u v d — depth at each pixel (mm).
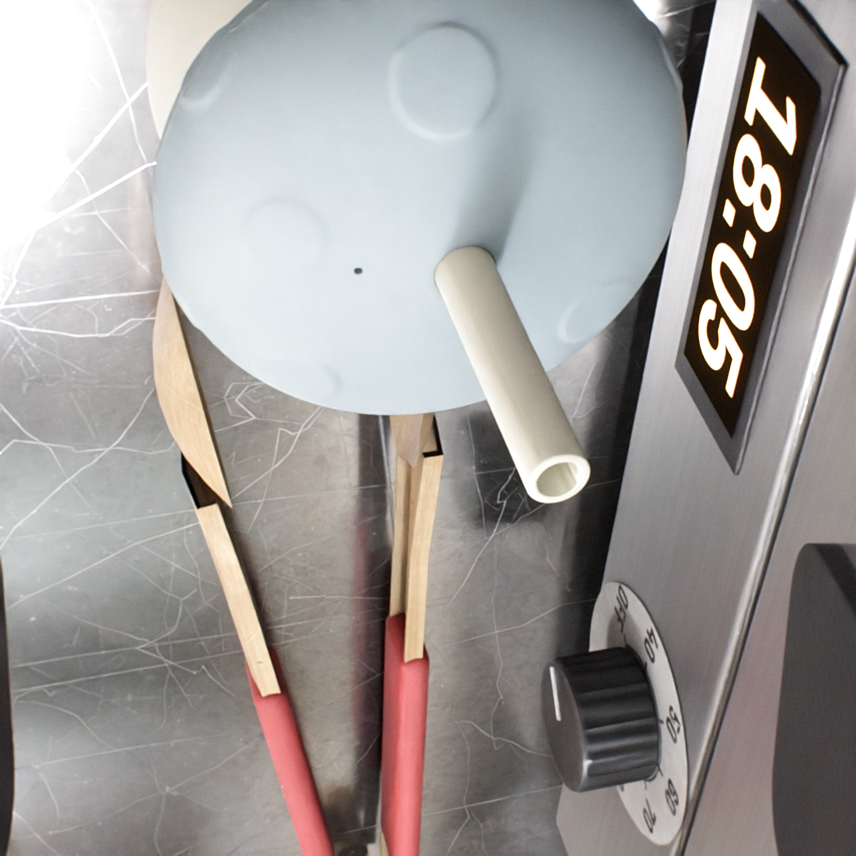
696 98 371
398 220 253
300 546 432
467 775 523
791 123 310
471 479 433
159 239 268
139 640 439
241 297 262
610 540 466
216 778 488
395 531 419
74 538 407
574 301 276
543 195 258
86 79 326
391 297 262
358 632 462
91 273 357
